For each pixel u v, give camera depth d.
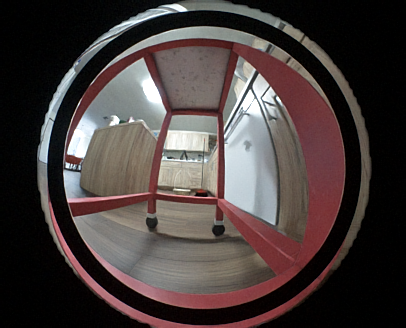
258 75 0.246
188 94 0.376
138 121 0.695
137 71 0.818
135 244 0.188
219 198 0.372
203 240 0.298
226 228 0.408
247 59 0.082
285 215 0.168
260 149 0.333
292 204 0.154
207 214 0.640
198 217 0.567
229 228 0.406
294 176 0.162
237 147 0.577
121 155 0.611
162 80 0.275
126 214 0.387
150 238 0.252
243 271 0.127
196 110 0.483
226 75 0.244
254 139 0.377
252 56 0.066
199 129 3.066
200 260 0.184
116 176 0.565
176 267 0.145
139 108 1.831
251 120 0.392
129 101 1.495
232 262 0.170
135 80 0.997
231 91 1.455
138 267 0.104
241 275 0.115
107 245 0.117
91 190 0.478
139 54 0.092
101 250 0.083
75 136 1.427
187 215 0.589
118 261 0.089
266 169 0.292
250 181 0.399
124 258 0.110
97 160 0.558
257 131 0.349
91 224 0.148
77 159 1.422
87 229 0.109
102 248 0.092
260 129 0.326
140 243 0.204
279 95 0.053
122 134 0.655
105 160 0.575
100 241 0.111
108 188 0.528
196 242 0.281
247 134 0.442
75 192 0.269
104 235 0.148
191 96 0.390
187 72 0.251
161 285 0.076
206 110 0.486
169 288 0.074
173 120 2.547
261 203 0.296
